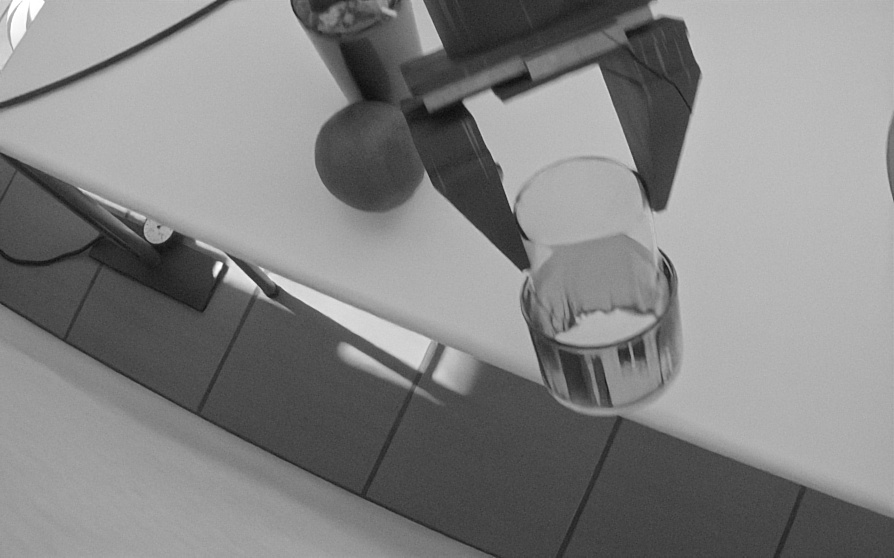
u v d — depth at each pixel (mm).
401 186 555
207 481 544
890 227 540
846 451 499
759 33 602
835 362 518
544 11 323
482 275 575
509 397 1288
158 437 669
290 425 1324
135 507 327
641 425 1243
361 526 762
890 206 545
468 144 334
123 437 543
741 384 525
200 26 681
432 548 873
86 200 1197
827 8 601
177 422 959
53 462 325
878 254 536
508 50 320
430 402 1303
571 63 324
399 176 549
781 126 576
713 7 615
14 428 349
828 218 550
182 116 654
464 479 1258
